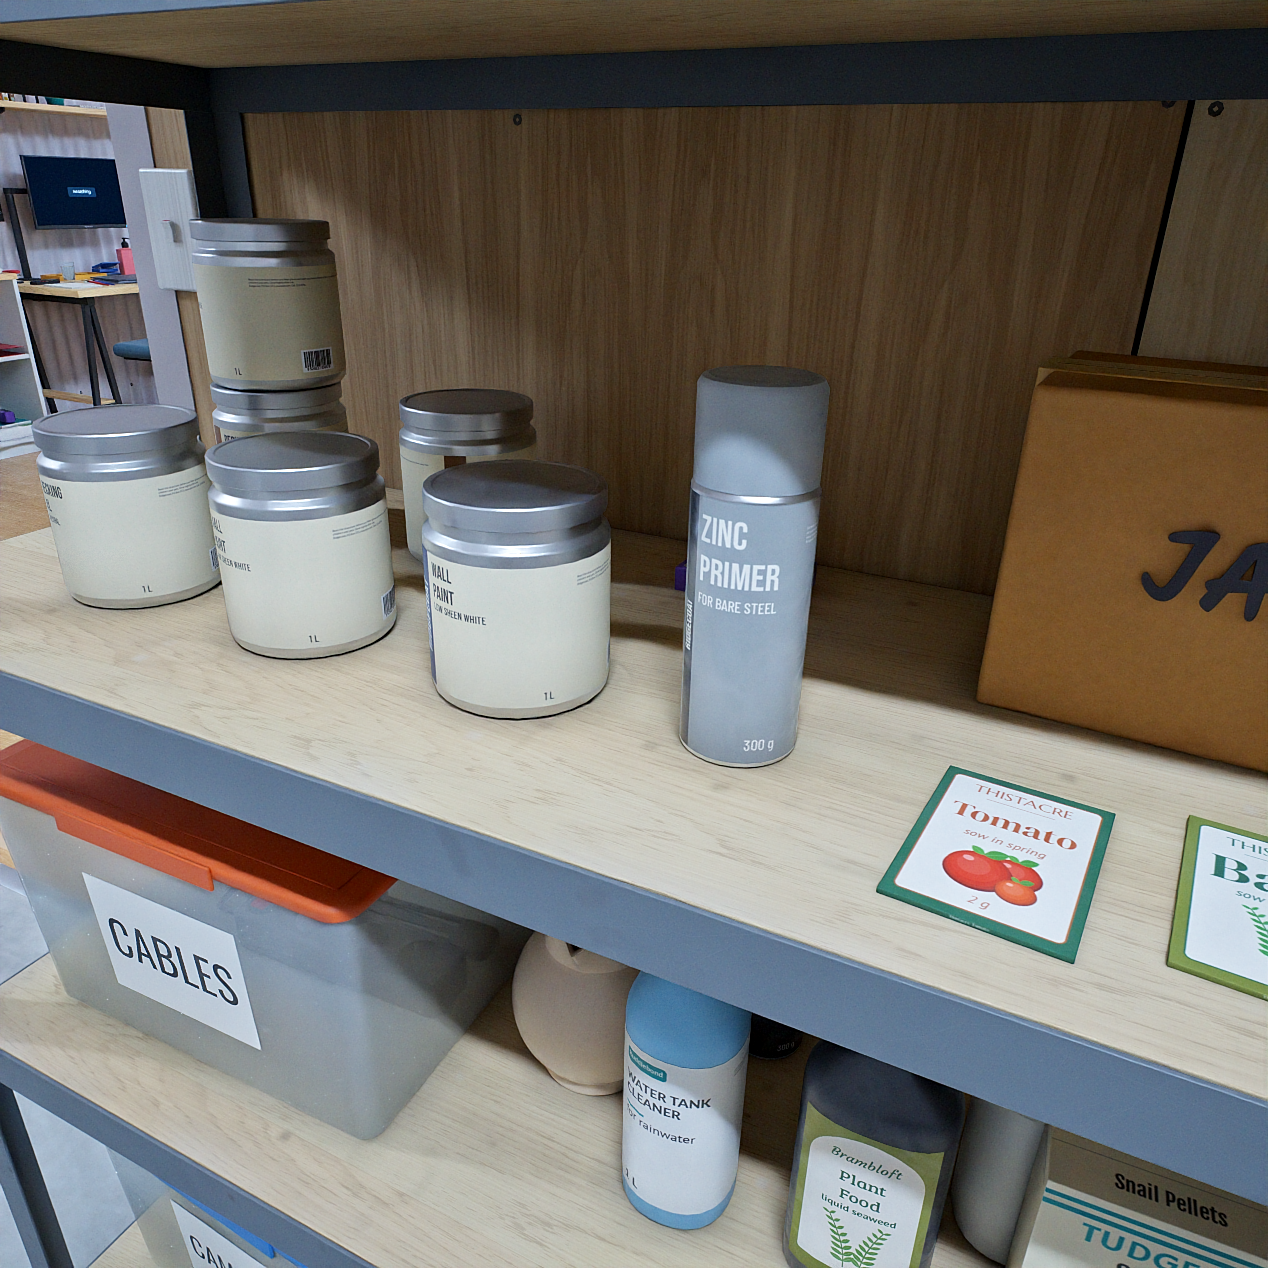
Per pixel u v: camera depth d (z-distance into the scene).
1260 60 0.567
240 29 0.660
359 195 0.882
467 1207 0.711
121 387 5.358
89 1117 0.792
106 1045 0.836
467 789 0.493
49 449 0.644
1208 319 0.632
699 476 0.470
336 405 0.826
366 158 0.865
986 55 0.625
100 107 4.734
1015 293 0.676
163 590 0.688
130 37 0.710
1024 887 0.428
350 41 0.703
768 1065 0.833
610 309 0.815
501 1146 0.756
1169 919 0.415
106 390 5.286
